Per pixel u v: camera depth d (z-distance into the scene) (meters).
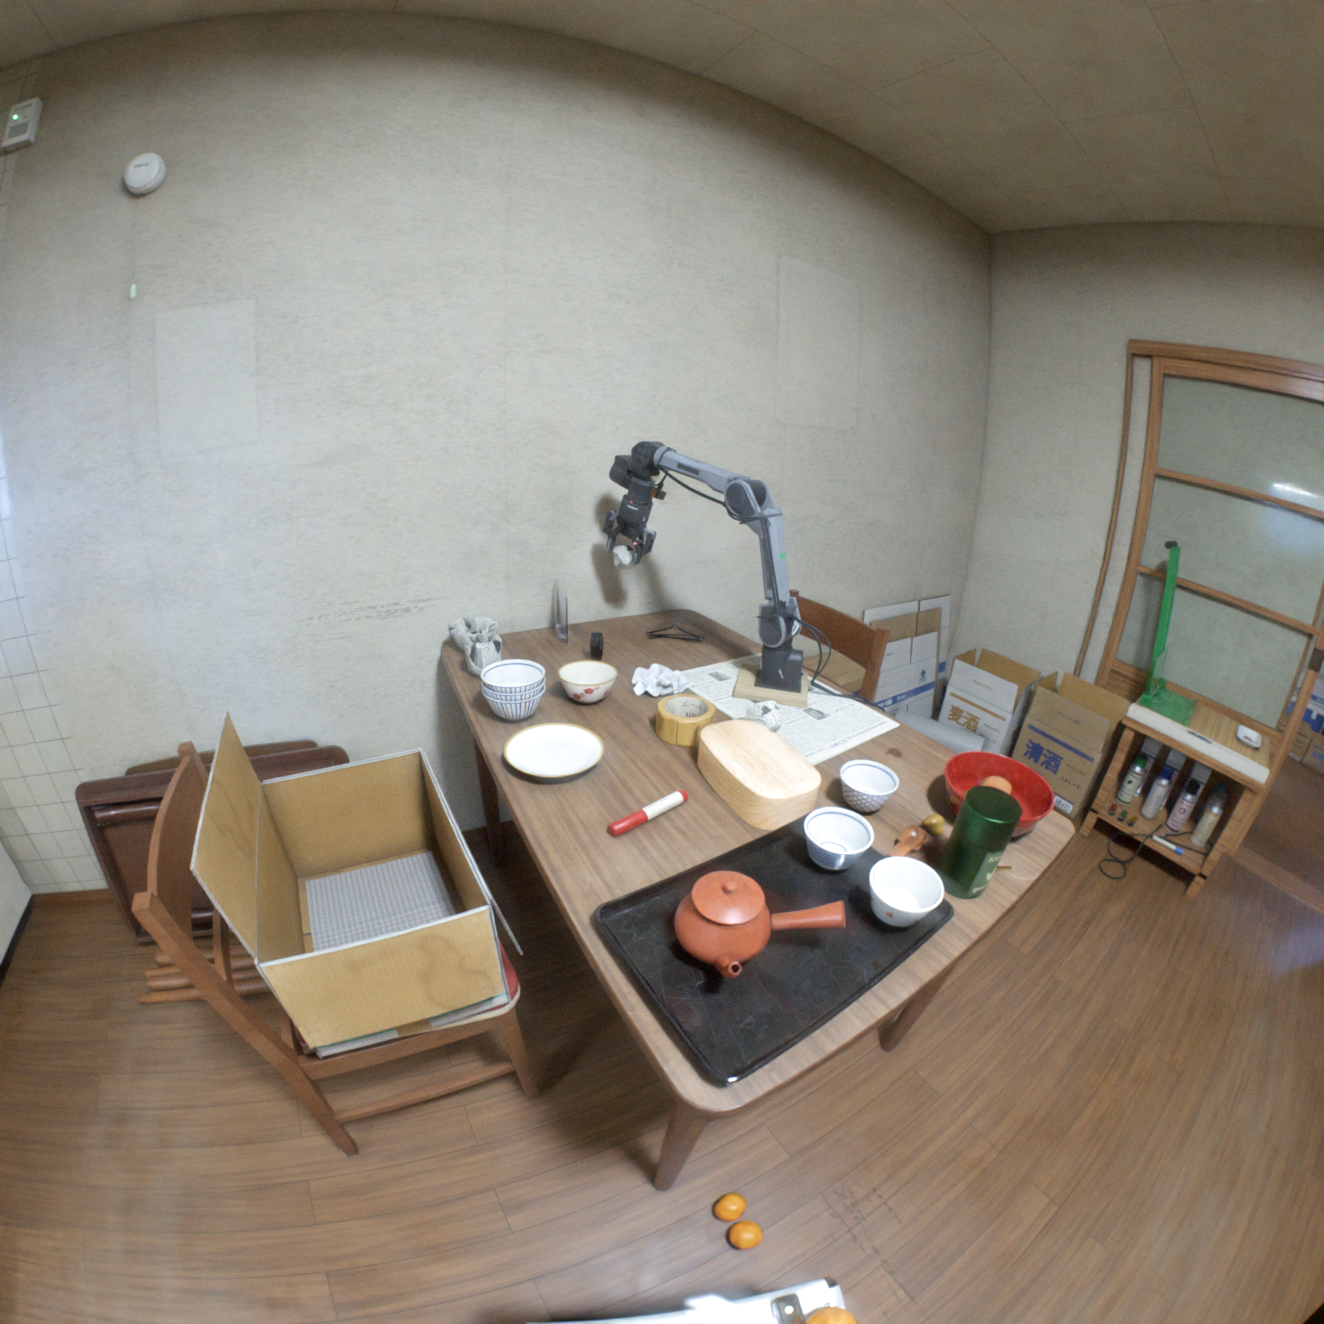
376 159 0.898
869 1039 0.971
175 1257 0.354
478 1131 0.793
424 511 1.271
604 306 1.274
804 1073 0.387
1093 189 1.091
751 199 1.313
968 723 2.083
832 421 1.722
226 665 1.160
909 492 2.021
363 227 0.958
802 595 1.920
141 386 0.861
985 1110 0.726
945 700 2.185
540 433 1.329
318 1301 0.384
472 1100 0.860
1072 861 1.400
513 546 1.402
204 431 0.970
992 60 0.696
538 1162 0.739
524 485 1.359
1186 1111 0.493
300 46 0.674
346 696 1.331
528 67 0.923
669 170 1.188
